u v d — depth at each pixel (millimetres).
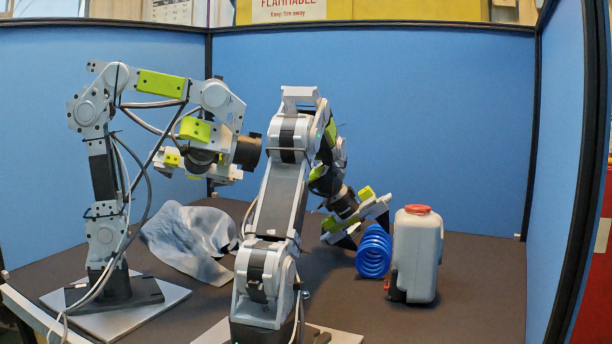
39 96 951
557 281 485
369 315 834
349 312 846
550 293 525
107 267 749
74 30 1019
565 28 563
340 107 1392
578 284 341
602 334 1248
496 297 883
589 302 1264
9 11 1615
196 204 1555
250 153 832
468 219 1284
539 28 1014
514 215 1221
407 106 1303
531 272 869
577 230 336
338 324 801
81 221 1125
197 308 841
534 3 1589
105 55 1139
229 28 1491
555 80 734
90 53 1087
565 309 354
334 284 968
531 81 1133
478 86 1203
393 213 1382
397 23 1247
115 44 1166
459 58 1210
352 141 1396
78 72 1060
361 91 1354
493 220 1251
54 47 968
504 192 1223
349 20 1306
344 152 1047
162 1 2362
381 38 1296
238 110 799
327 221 1058
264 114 1511
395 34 1276
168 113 1418
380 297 907
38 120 959
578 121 459
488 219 1257
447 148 1275
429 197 1324
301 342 657
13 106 877
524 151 1178
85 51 1069
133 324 740
